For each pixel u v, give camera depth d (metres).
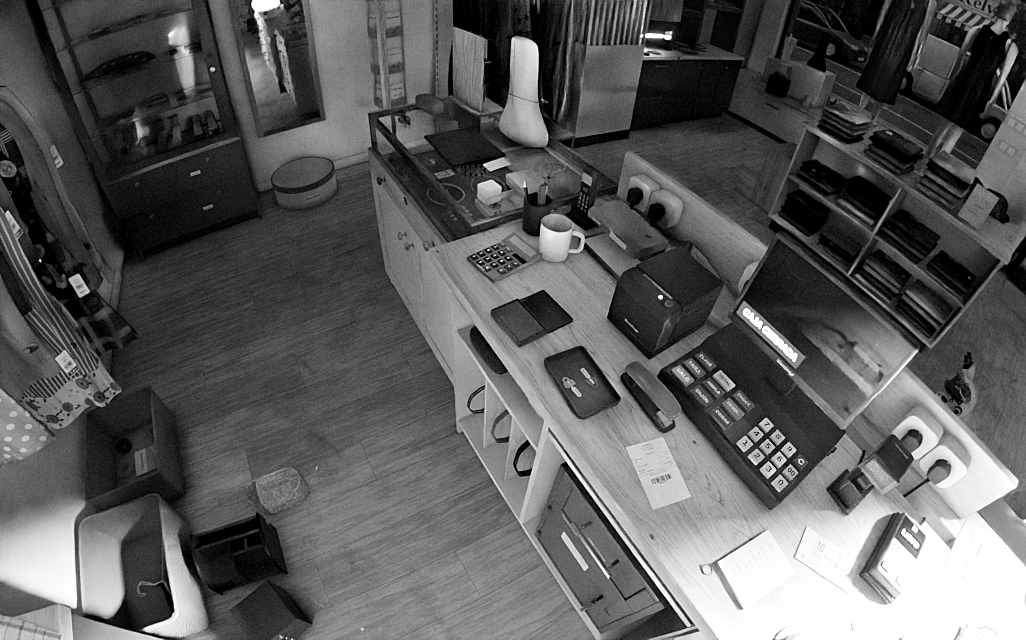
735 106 4.444
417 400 1.898
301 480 1.604
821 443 0.693
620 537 0.884
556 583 1.384
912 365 2.060
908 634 0.480
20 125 0.782
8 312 0.671
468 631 1.264
